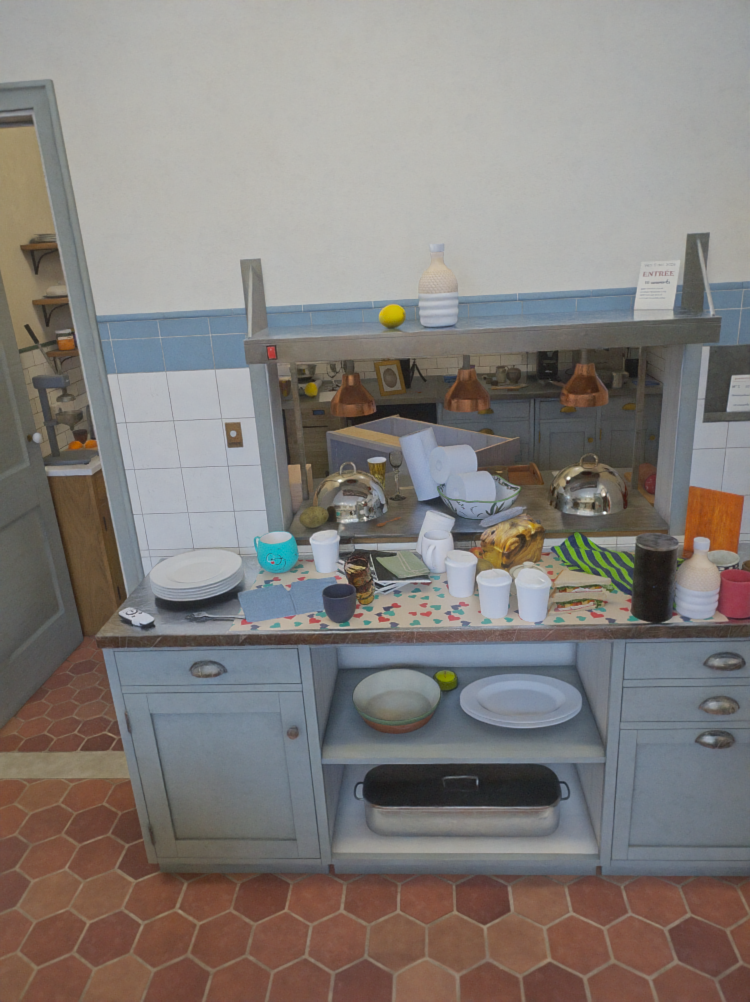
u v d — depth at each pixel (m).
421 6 1.781
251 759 2.016
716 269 1.949
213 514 2.279
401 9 1.786
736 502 2.012
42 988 1.912
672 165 1.869
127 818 2.479
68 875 2.261
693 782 1.954
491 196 1.920
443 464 2.378
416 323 1.927
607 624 1.780
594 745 1.986
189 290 2.050
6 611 3.046
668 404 2.169
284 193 1.948
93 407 2.173
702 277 1.947
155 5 1.814
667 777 1.954
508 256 1.969
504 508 2.301
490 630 1.794
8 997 1.894
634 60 1.794
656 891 2.089
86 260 2.039
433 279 1.762
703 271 1.829
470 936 1.987
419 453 2.455
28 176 3.581
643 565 1.742
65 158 1.939
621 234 1.933
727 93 1.807
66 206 1.980
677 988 1.819
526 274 1.982
